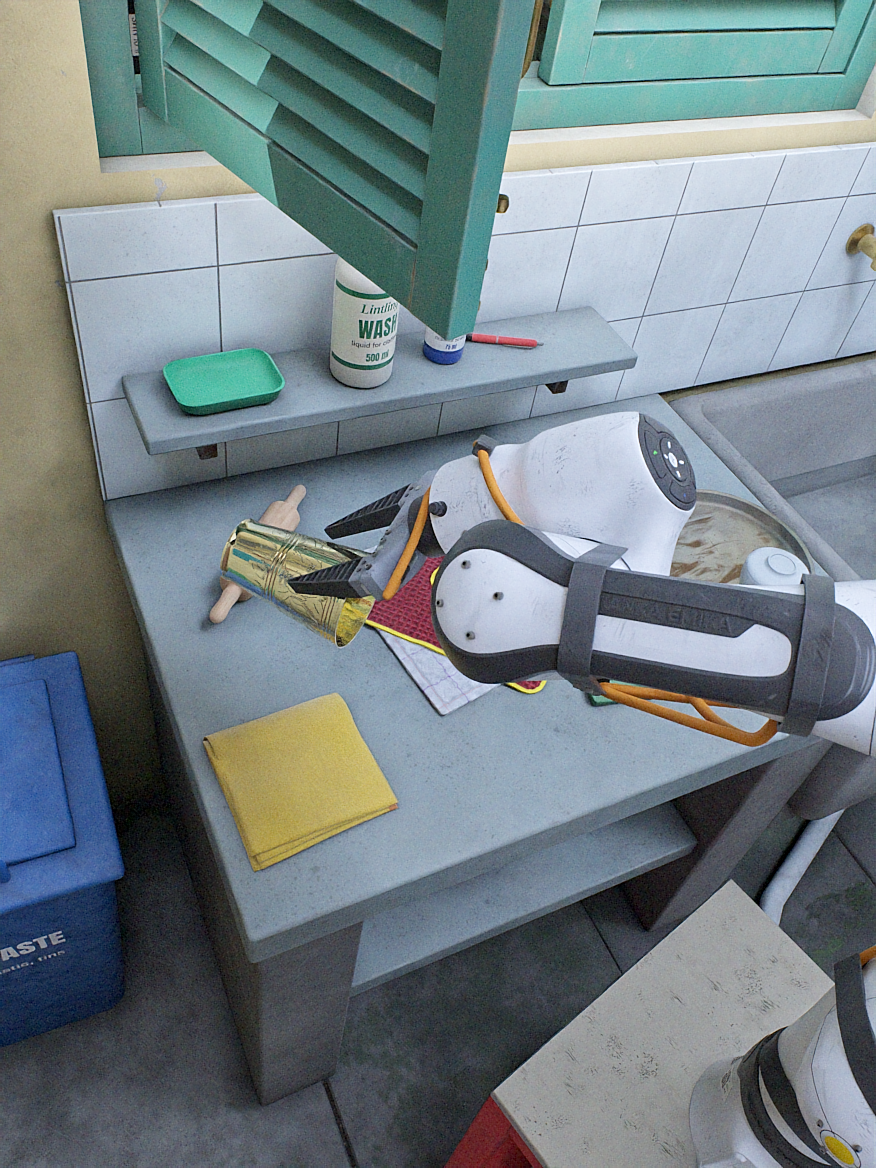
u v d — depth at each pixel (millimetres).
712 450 1403
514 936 1627
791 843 1821
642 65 1102
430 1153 1390
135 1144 1352
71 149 871
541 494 632
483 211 628
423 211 652
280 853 878
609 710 1044
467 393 1122
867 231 1390
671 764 1006
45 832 1094
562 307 1253
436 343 1112
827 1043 658
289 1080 1354
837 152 1263
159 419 1000
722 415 1491
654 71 1114
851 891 1766
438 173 625
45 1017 1380
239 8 735
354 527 842
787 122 1219
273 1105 1407
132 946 1536
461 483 679
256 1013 1121
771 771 1267
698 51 1120
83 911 1151
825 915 1728
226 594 1048
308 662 1036
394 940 1284
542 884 1366
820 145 1263
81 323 980
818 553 1269
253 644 1043
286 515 1130
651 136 1136
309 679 1021
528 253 1164
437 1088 1450
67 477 1132
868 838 1850
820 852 1816
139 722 1538
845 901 1750
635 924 1670
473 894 1342
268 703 993
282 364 1093
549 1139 913
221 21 773
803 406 1571
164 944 1544
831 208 1336
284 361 1098
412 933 1293
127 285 972
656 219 1212
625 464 596
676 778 999
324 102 706
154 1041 1445
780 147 1235
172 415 1007
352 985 1237
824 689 457
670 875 1545
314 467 1253
